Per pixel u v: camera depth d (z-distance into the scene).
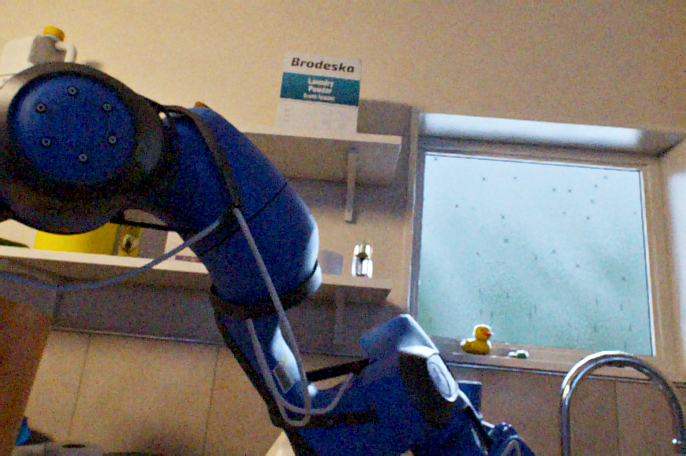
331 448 0.517
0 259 1.032
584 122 1.308
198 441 1.112
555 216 1.414
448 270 1.375
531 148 1.438
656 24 1.399
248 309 0.448
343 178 1.250
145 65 1.374
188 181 0.408
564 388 0.854
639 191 1.432
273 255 0.434
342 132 1.042
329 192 1.274
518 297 1.354
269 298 0.449
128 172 0.336
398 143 1.035
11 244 1.128
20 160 0.303
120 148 0.329
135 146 0.337
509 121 1.322
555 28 1.397
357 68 1.180
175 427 1.120
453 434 0.567
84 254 0.977
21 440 1.024
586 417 1.121
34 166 0.305
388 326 0.600
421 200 1.411
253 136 1.061
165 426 1.121
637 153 1.433
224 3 1.425
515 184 1.439
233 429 1.119
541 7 1.416
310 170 1.218
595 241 1.394
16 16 1.418
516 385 1.140
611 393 1.134
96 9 1.423
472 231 1.403
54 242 1.042
